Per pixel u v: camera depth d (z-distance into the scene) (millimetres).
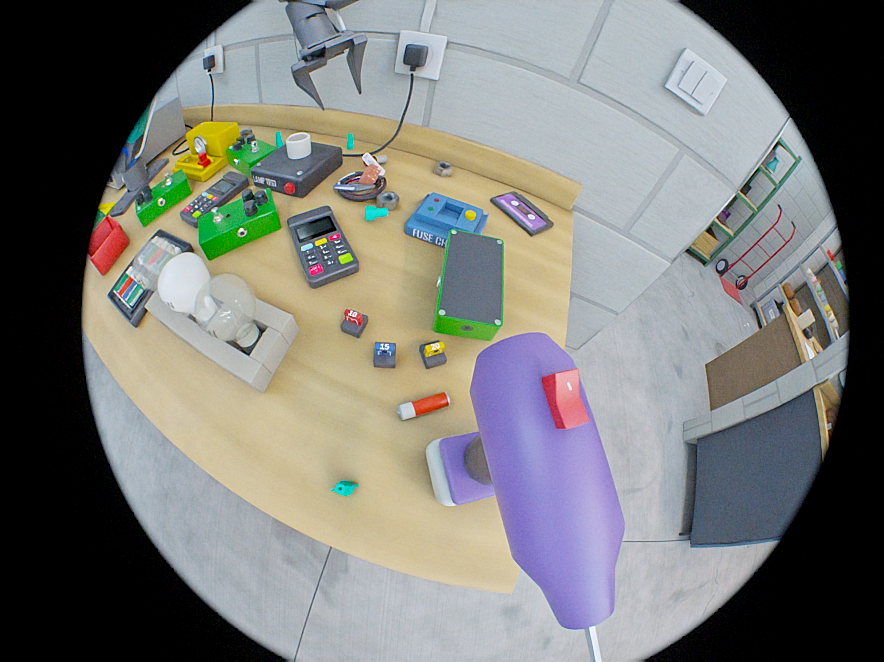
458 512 230
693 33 187
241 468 198
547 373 116
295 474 212
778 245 2147
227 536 661
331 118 469
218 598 478
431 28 313
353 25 312
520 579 849
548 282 404
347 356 284
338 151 413
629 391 1425
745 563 886
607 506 92
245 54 343
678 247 510
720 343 1894
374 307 320
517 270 401
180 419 195
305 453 225
